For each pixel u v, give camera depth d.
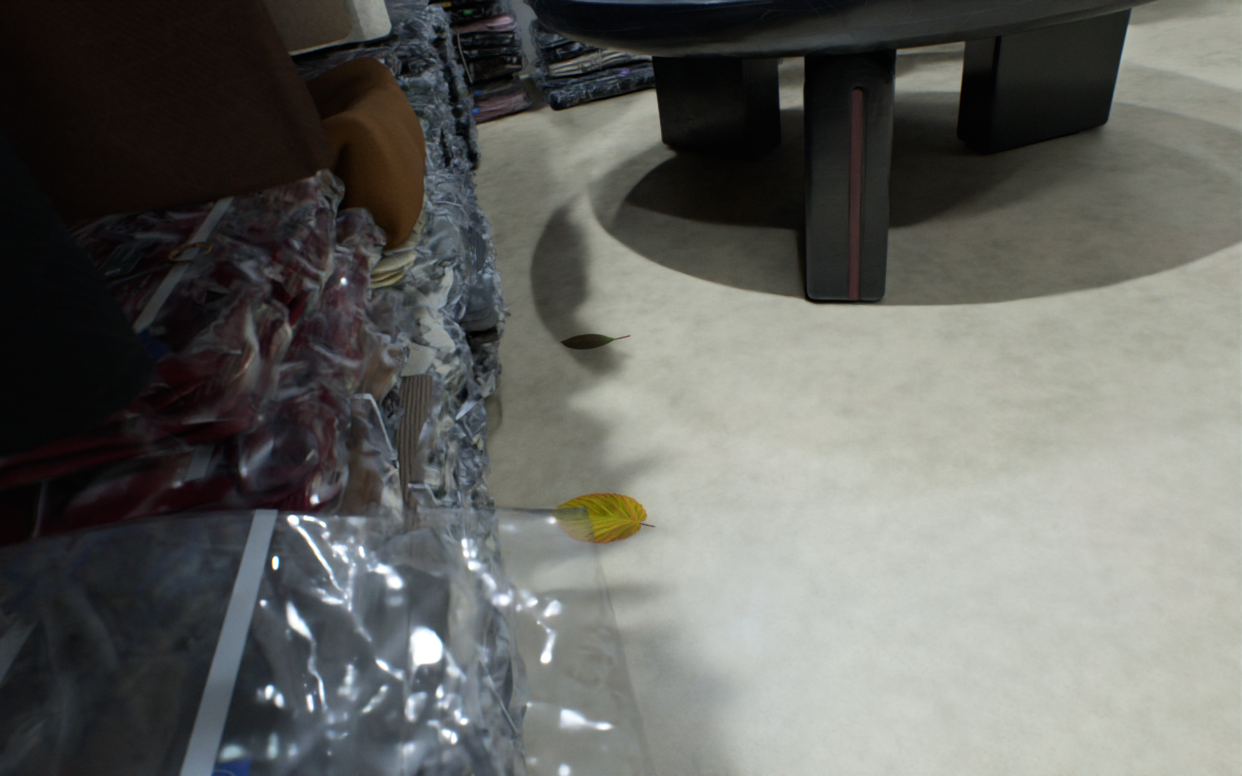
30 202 0.099
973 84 1.395
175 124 0.190
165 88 0.186
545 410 1.006
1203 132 1.373
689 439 0.918
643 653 0.694
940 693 0.621
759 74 1.474
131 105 0.186
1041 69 1.345
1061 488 0.772
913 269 1.148
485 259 1.046
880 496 0.800
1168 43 1.774
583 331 1.147
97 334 0.107
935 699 0.618
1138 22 1.932
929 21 0.804
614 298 1.212
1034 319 1.004
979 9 0.791
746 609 0.715
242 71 0.188
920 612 0.684
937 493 0.792
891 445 0.858
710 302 1.159
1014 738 0.584
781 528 0.786
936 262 1.154
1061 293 1.042
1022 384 0.906
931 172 1.409
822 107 0.942
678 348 1.074
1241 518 0.711
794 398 0.949
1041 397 0.883
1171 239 1.108
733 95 1.493
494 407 1.028
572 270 1.309
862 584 0.717
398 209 0.582
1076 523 0.735
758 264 1.230
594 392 1.021
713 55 0.919
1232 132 1.355
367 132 0.556
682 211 1.432
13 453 0.108
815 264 1.067
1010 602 0.678
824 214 1.021
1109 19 1.323
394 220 0.581
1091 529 0.727
